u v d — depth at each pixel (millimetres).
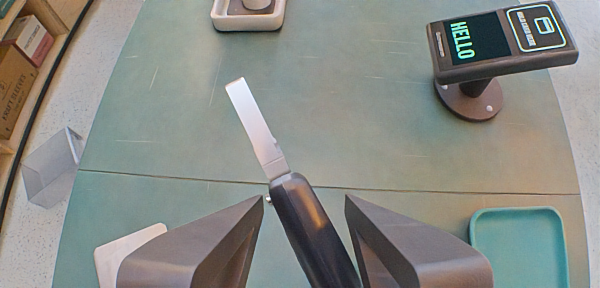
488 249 308
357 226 122
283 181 128
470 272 67
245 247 121
